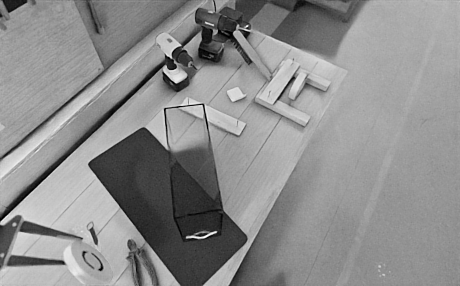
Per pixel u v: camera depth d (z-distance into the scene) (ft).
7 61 2.442
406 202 6.409
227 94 3.911
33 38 2.539
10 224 2.017
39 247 2.817
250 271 5.527
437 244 5.974
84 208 3.031
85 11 2.917
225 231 2.972
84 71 3.205
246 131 3.624
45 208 3.010
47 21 2.574
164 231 2.940
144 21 3.727
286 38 8.958
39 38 2.586
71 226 2.932
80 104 3.263
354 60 8.617
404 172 6.788
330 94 4.007
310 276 5.538
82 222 2.958
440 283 5.596
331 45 8.902
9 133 2.779
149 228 2.947
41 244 2.831
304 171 6.665
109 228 2.942
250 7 9.650
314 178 6.588
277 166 3.398
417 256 5.831
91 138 3.459
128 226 2.961
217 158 3.411
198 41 4.409
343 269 5.633
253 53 4.074
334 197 6.380
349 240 5.922
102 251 2.828
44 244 2.833
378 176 6.699
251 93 3.942
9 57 2.441
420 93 8.082
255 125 3.678
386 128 7.408
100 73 3.500
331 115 7.528
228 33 4.383
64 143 3.264
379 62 8.630
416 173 6.791
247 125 3.671
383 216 6.218
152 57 3.906
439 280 5.623
